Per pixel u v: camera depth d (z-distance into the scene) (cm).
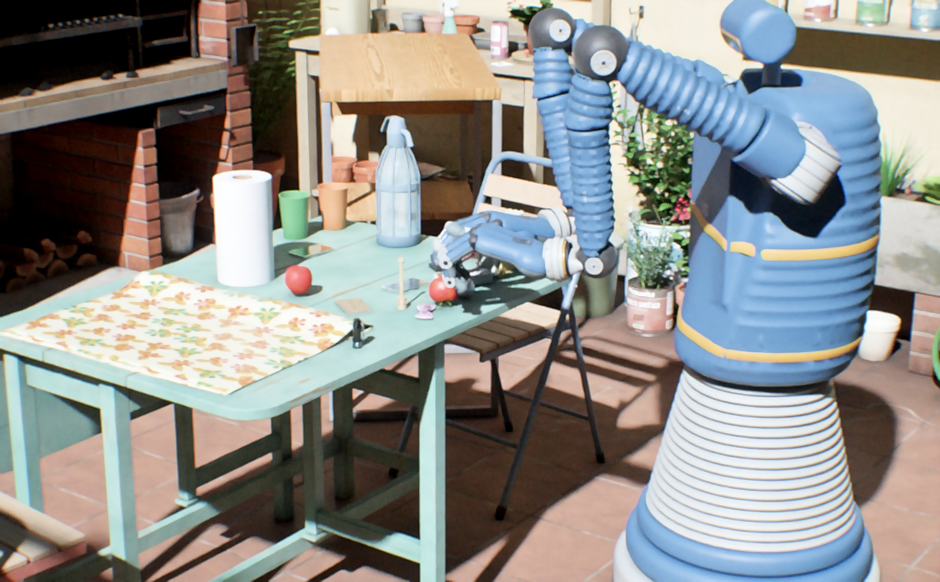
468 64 476.0
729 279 320.2
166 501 411.6
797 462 332.2
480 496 415.6
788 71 335.7
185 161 617.0
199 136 609.5
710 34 554.2
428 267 358.6
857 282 320.6
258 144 660.6
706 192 334.6
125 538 308.8
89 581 370.1
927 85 513.3
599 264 306.7
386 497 379.4
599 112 293.2
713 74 350.2
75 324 317.6
